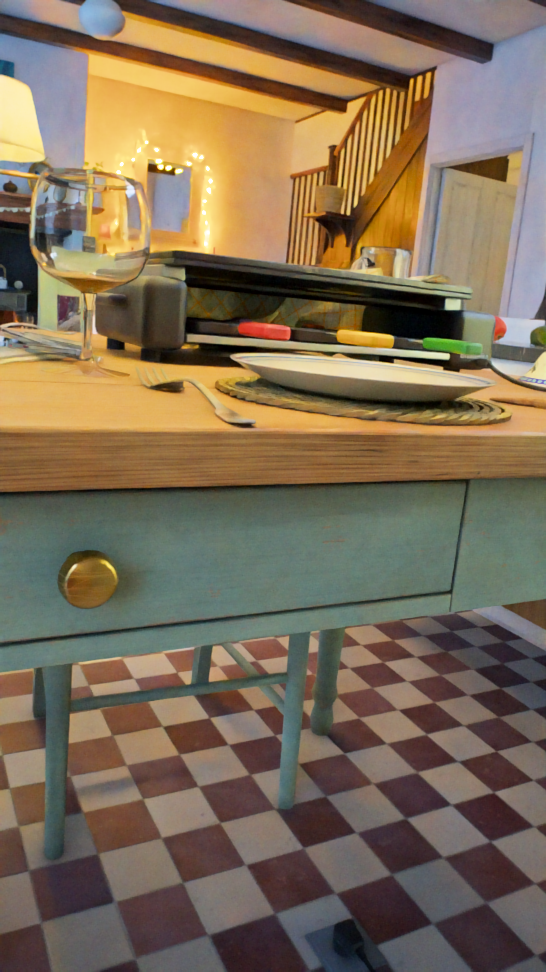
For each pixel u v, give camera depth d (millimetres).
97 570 373
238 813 1211
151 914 991
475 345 754
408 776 1354
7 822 1137
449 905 1055
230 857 1110
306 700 1592
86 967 900
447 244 5750
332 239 6785
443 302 871
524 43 4699
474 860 1151
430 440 422
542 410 603
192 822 1179
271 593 458
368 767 1371
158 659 1711
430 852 1160
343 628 1414
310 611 479
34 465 323
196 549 427
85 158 6623
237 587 446
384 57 5402
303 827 1192
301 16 4793
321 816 1222
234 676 1666
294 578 464
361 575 488
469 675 1776
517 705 1652
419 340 844
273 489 441
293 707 1185
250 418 403
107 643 418
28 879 1030
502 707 1637
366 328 1020
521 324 2618
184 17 4876
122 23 3846
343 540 474
